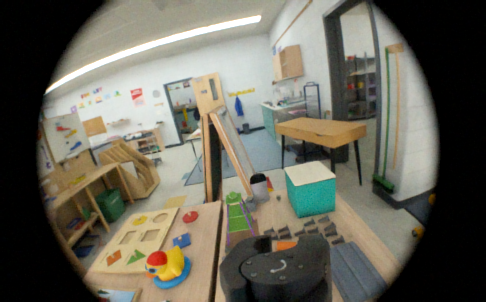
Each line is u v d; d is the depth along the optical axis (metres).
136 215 0.702
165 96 5.616
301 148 3.195
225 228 0.553
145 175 2.929
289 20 3.197
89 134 5.943
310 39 2.581
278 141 3.924
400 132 1.329
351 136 1.719
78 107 5.645
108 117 5.795
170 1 2.359
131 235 0.591
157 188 3.124
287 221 0.527
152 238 0.561
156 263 0.372
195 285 0.383
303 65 3.111
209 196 0.878
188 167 3.851
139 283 0.404
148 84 5.483
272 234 0.492
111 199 2.299
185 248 0.502
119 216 2.404
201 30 3.757
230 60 5.297
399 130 1.338
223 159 3.884
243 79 5.481
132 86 5.488
